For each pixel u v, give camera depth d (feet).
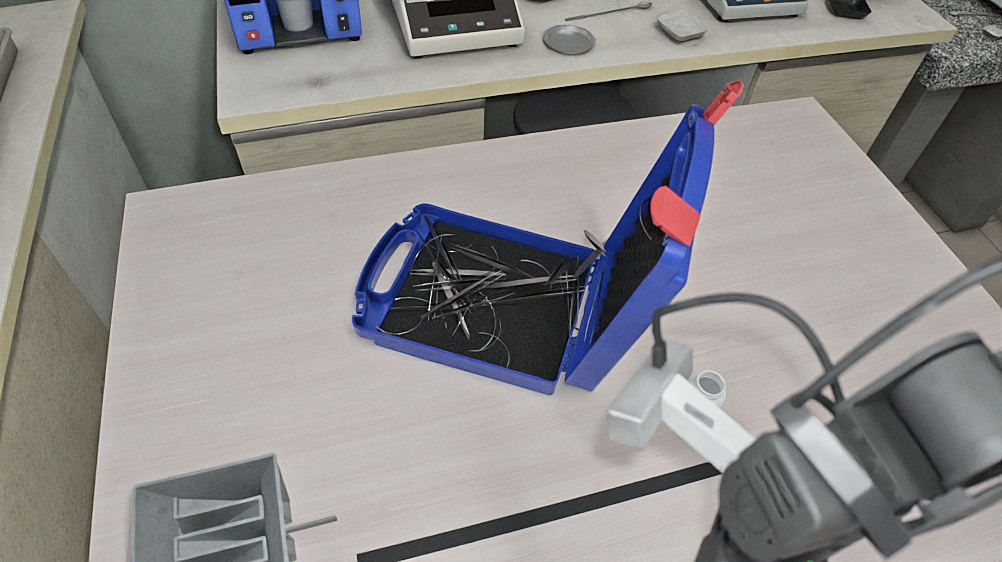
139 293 2.995
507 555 2.352
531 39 3.950
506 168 3.660
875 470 1.086
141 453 2.513
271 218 3.334
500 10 3.775
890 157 5.732
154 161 5.675
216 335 2.875
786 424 1.097
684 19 4.154
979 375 1.015
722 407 2.779
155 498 1.826
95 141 4.667
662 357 1.447
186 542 1.830
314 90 3.524
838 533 1.094
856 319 3.115
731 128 4.003
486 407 2.725
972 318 3.155
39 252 3.369
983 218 7.237
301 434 2.605
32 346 3.110
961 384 1.018
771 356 2.956
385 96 3.527
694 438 1.399
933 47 4.837
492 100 6.250
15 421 2.824
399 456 2.570
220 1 4.075
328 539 2.353
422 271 3.119
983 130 6.695
